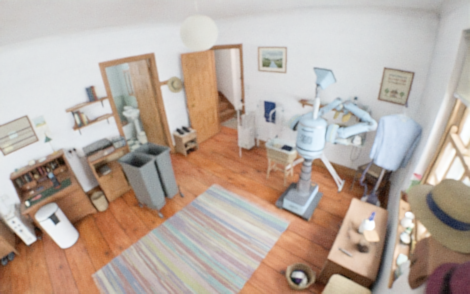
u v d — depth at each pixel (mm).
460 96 983
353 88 2539
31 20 1131
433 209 480
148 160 2411
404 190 1728
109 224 2479
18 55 1639
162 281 1808
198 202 2847
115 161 3067
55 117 2235
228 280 1823
